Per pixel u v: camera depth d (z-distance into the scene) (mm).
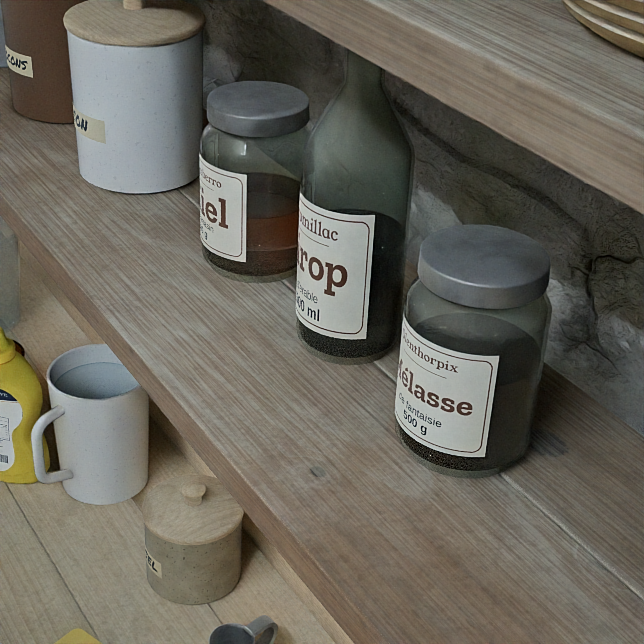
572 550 656
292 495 686
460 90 430
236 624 1144
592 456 729
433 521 672
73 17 965
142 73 949
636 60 417
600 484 706
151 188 1005
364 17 471
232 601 1229
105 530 1313
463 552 651
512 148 823
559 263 801
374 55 471
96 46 941
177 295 871
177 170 1009
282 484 694
